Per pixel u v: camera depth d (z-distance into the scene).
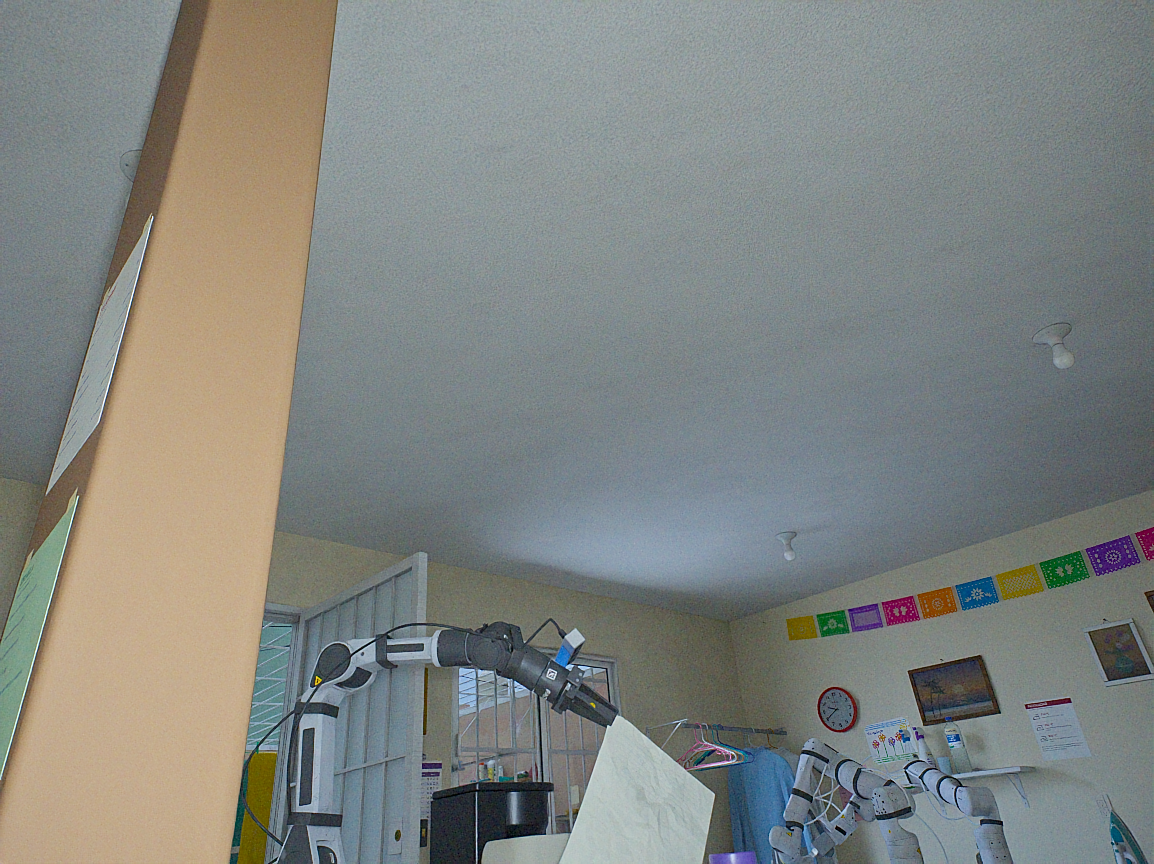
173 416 0.546
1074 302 2.436
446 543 3.791
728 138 1.767
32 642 0.476
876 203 1.986
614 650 4.625
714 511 3.701
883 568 4.686
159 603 0.490
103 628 0.465
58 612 0.456
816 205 1.974
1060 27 1.599
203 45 0.711
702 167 1.835
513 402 2.691
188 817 0.455
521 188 1.847
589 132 1.722
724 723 5.031
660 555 4.186
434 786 3.503
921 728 4.278
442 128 1.683
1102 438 3.315
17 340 2.202
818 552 4.340
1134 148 1.901
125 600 0.478
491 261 2.059
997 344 2.610
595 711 1.183
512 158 1.767
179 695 0.477
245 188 0.673
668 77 1.618
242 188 0.670
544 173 1.812
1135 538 3.867
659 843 1.123
